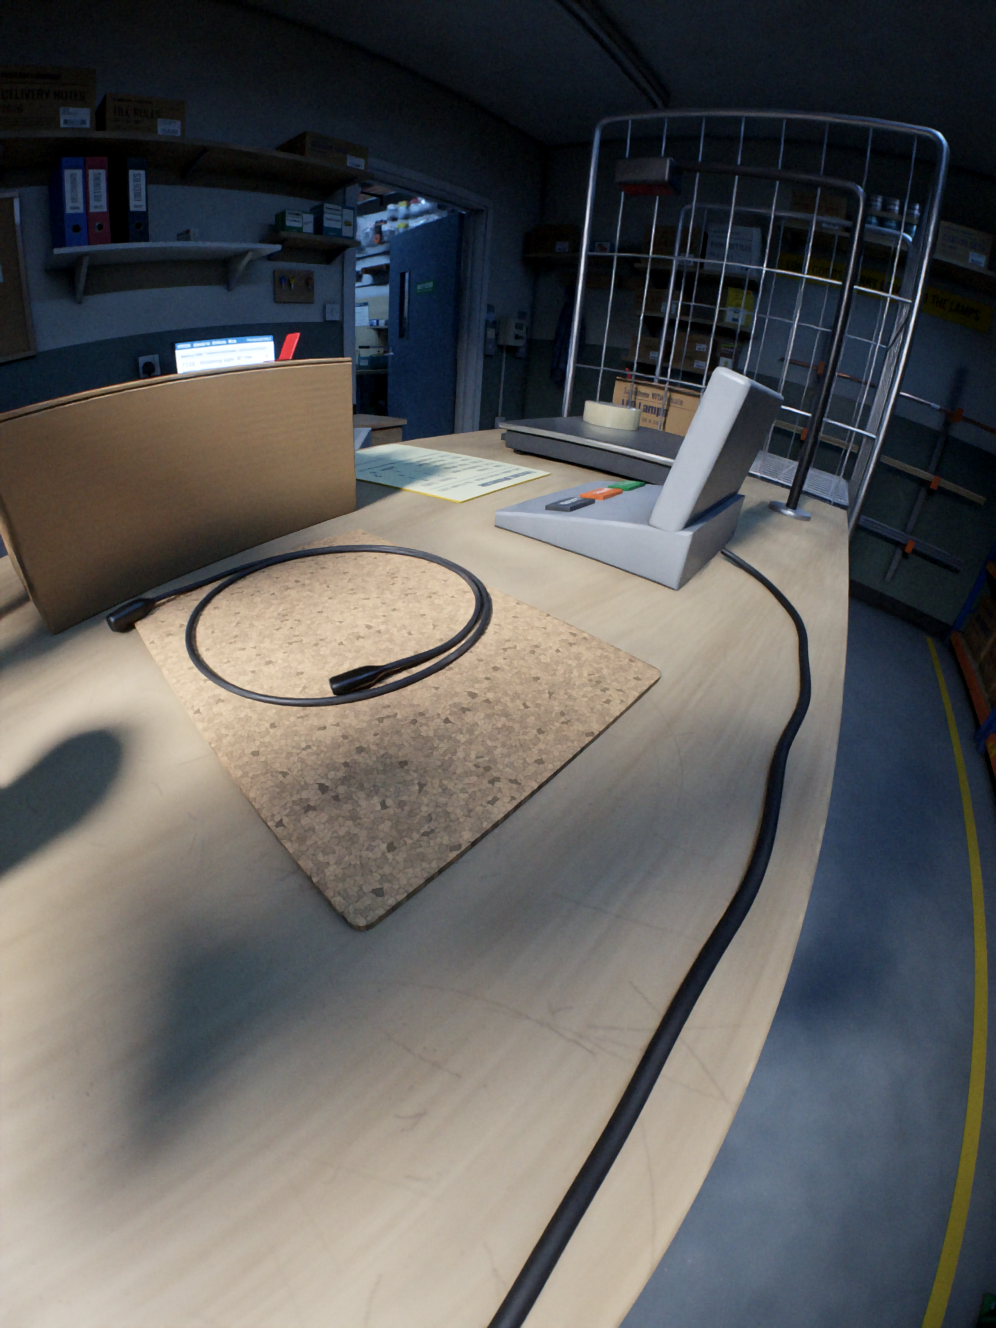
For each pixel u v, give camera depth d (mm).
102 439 237
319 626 275
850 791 1342
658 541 346
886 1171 511
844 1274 380
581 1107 103
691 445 296
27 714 201
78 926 125
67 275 1042
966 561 2104
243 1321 51
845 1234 438
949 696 1856
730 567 415
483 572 356
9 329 982
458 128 1780
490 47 1183
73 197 784
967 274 1282
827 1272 392
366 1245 72
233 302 1605
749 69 1021
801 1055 737
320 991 125
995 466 1761
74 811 161
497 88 1550
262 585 314
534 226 2503
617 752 215
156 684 230
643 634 301
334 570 336
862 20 516
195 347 1483
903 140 1070
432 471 594
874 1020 771
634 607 329
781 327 2191
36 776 171
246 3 725
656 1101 104
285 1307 56
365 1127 96
